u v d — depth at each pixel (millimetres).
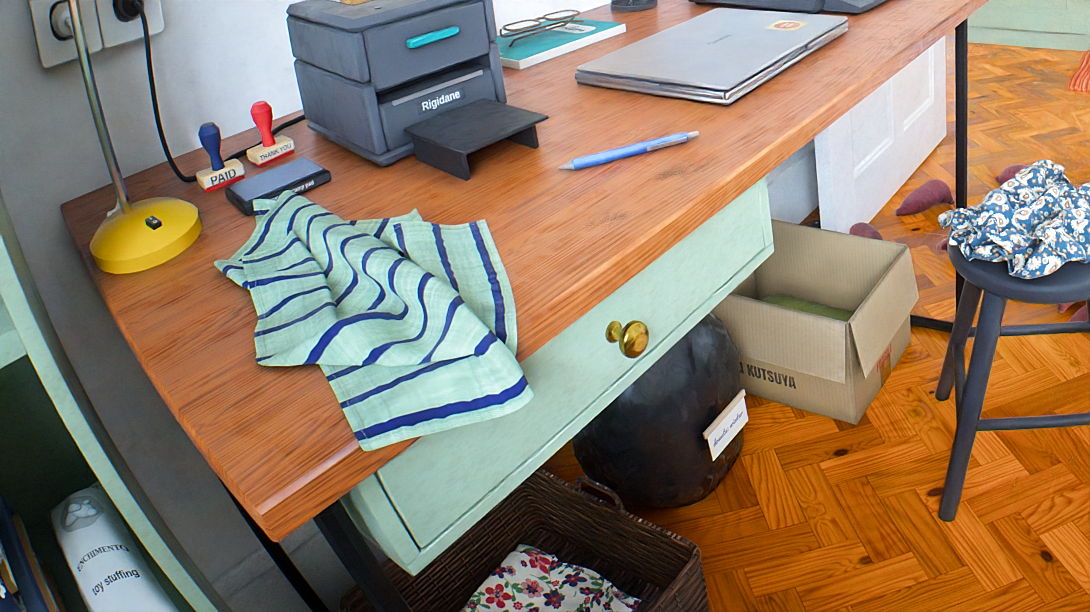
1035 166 1202
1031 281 991
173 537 392
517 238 510
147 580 256
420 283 395
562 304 444
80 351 399
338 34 579
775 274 1606
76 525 237
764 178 728
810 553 975
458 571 768
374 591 293
